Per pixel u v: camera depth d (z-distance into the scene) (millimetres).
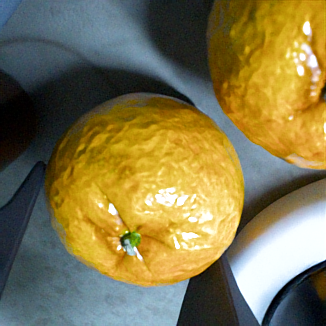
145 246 159
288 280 202
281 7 110
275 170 196
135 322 263
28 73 193
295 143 129
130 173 145
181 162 149
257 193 203
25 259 252
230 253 209
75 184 149
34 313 275
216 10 127
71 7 175
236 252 204
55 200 156
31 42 186
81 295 259
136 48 179
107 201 150
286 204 193
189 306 194
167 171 147
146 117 152
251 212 209
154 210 149
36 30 183
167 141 149
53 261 249
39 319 277
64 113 200
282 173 196
